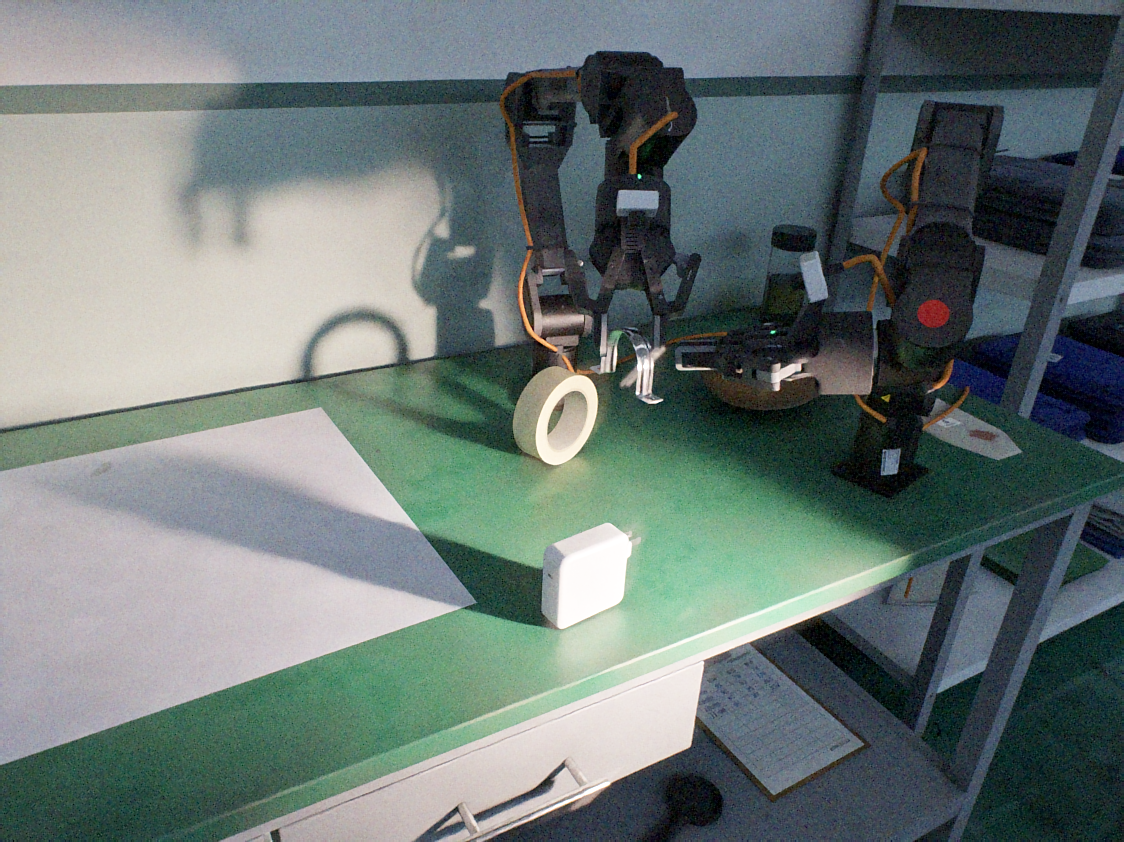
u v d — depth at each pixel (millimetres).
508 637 769
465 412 1167
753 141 1475
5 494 942
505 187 1283
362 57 1106
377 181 1184
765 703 1522
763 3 1366
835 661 1921
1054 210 1408
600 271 841
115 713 672
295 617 781
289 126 1098
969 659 1739
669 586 844
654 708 843
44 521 899
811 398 1186
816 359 745
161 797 606
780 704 1521
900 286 779
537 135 1272
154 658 727
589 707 792
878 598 1904
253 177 1103
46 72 951
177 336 1141
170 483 975
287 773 628
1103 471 1089
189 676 710
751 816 1316
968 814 1418
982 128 894
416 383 1244
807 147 1540
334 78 1100
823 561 891
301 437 1085
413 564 858
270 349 1212
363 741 657
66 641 741
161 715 672
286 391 1203
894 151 1652
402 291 1273
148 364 1139
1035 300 1311
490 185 1270
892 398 978
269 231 1142
